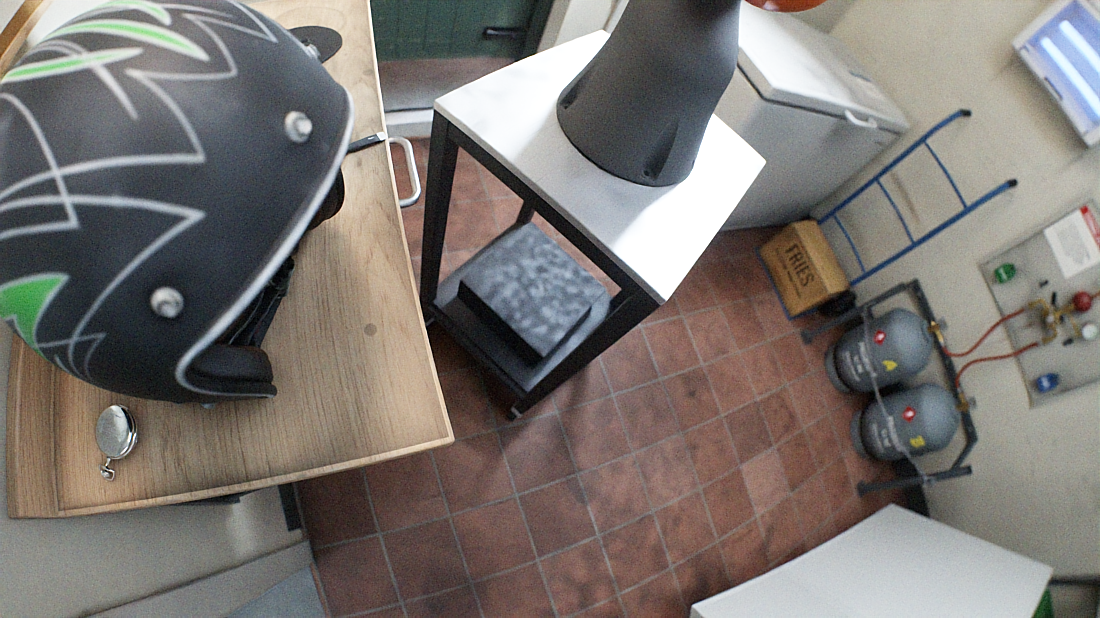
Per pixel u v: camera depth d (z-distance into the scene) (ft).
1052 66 2.274
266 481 0.922
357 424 1.052
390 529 3.504
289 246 0.561
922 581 2.915
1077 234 2.585
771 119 3.585
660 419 4.686
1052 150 2.687
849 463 5.236
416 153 5.204
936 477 3.917
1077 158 2.420
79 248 0.348
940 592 2.661
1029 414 3.393
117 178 0.354
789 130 3.845
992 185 3.569
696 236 1.899
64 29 0.313
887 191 5.114
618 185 1.884
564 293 3.731
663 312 5.276
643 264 1.740
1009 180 3.126
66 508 0.675
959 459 3.870
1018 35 2.439
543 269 3.768
